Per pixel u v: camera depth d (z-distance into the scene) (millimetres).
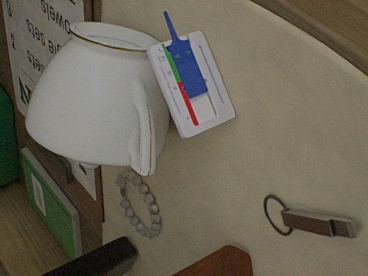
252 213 441
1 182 927
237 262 457
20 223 909
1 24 760
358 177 338
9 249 872
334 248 378
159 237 592
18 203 937
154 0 444
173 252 579
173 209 544
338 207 361
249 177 428
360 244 356
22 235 893
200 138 462
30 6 642
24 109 791
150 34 467
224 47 396
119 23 500
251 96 392
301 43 336
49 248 880
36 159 839
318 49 327
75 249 809
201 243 524
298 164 378
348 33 318
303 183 381
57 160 724
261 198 425
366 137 322
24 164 862
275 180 404
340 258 377
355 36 316
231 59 395
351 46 310
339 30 319
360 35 318
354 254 364
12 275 840
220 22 389
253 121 400
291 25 337
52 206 822
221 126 433
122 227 664
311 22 326
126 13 485
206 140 456
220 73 411
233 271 457
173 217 550
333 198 362
